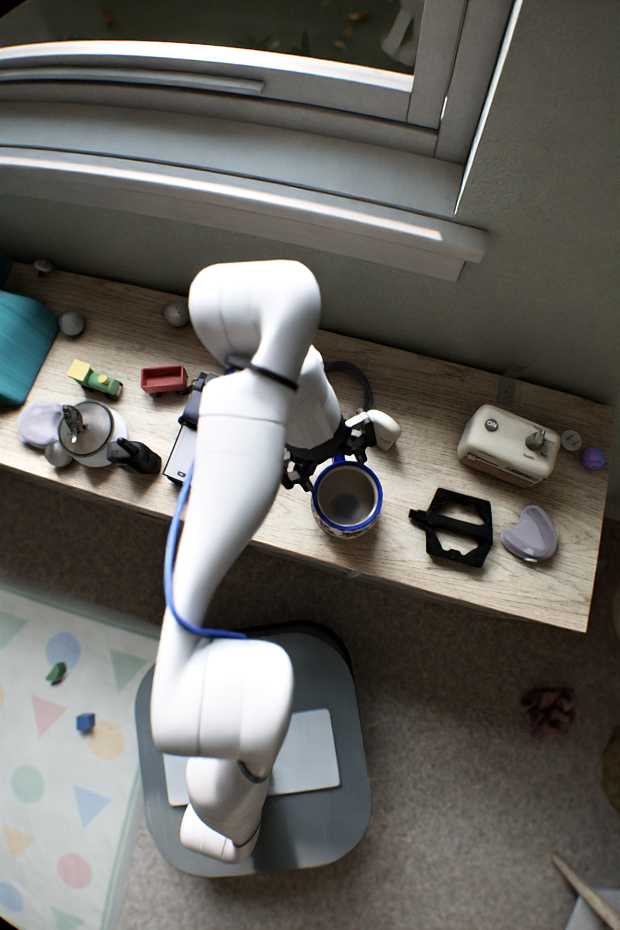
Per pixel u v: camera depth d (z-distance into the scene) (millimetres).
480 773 1167
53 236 762
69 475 738
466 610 1211
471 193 477
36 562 1315
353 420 571
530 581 691
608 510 1276
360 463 634
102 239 738
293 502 724
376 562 700
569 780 1156
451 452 742
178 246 708
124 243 735
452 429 752
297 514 719
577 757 1171
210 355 788
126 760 1174
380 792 1160
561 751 1176
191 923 1071
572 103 352
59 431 681
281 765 904
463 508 719
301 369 384
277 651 371
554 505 719
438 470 735
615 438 896
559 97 351
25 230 762
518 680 1226
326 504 714
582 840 1113
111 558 1317
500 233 516
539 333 667
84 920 1057
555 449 656
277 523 716
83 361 789
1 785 1150
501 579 692
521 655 1242
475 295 631
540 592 687
